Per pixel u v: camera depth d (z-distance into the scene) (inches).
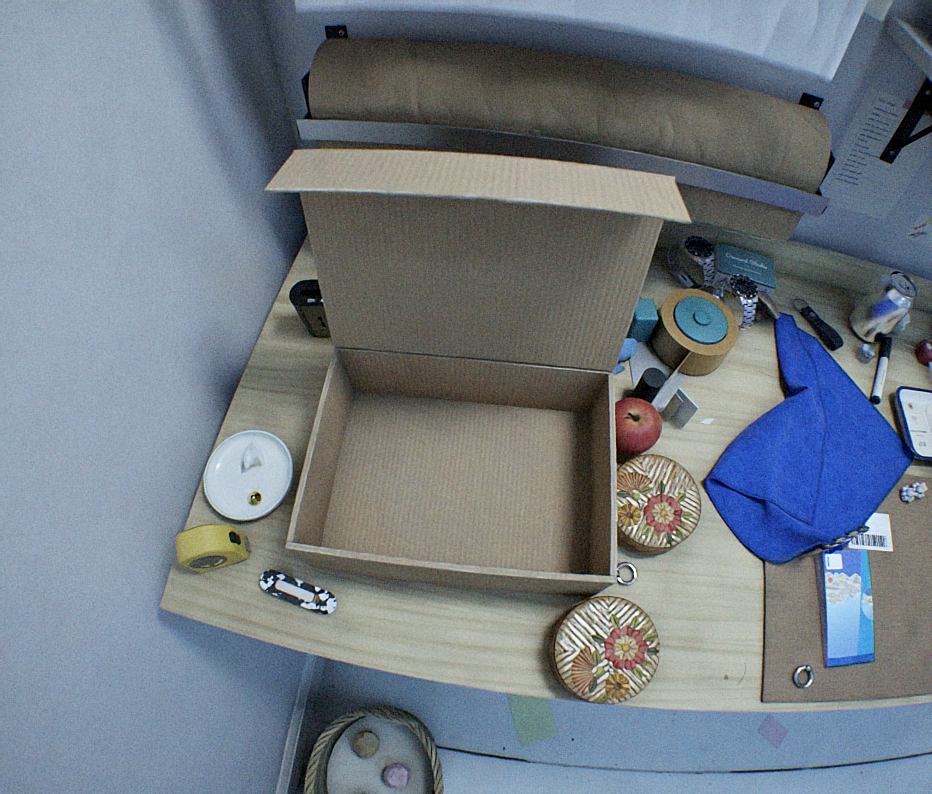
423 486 22.75
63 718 15.03
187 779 24.40
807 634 19.38
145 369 19.81
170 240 19.89
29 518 13.98
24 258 12.52
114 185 15.78
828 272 28.66
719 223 22.66
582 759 45.69
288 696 41.76
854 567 20.09
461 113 20.45
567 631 18.64
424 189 13.18
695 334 24.45
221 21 18.80
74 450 16.08
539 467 23.25
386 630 19.90
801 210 20.46
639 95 19.04
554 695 18.73
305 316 24.68
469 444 23.75
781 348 26.40
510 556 21.32
